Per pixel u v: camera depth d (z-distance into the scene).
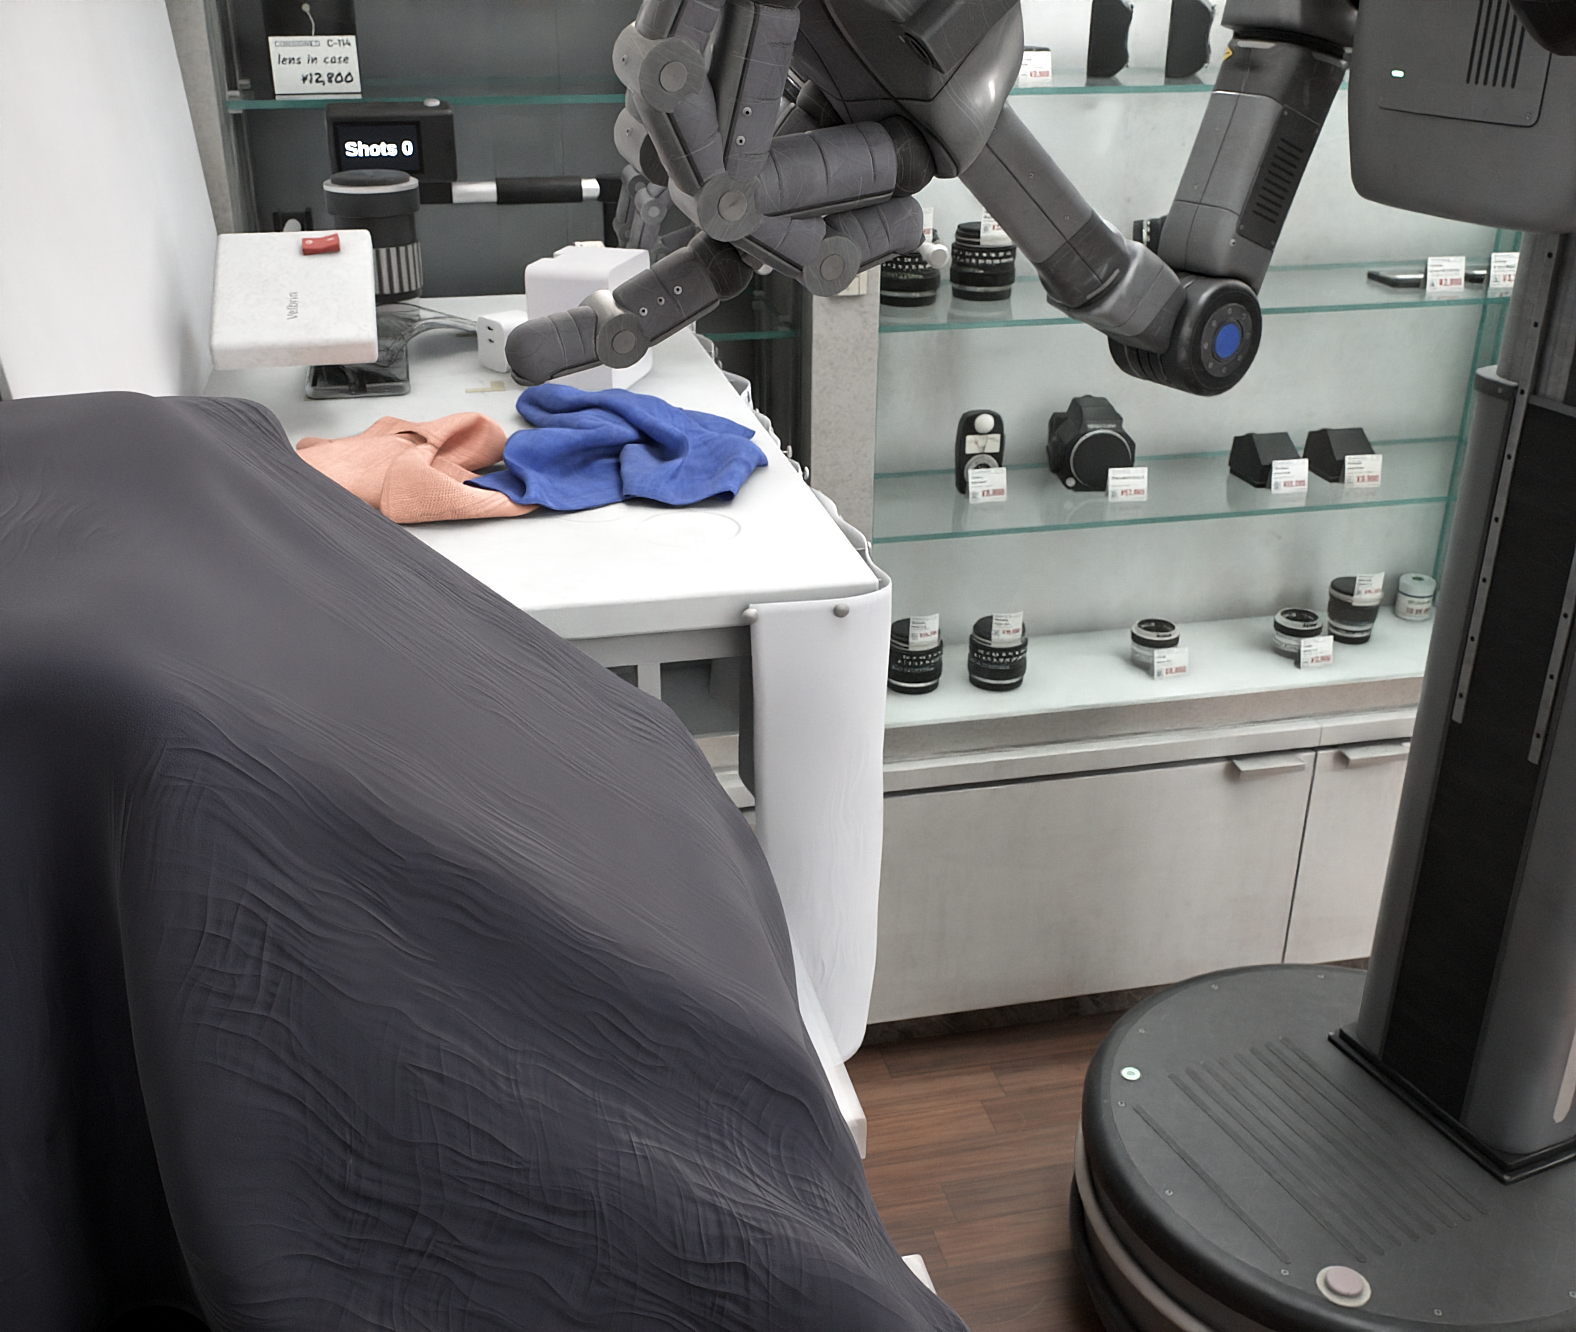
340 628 0.600
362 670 0.583
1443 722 1.589
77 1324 0.500
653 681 1.720
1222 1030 1.831
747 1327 0.523
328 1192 0.481
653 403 1.120
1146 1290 1.593
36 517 0.540
